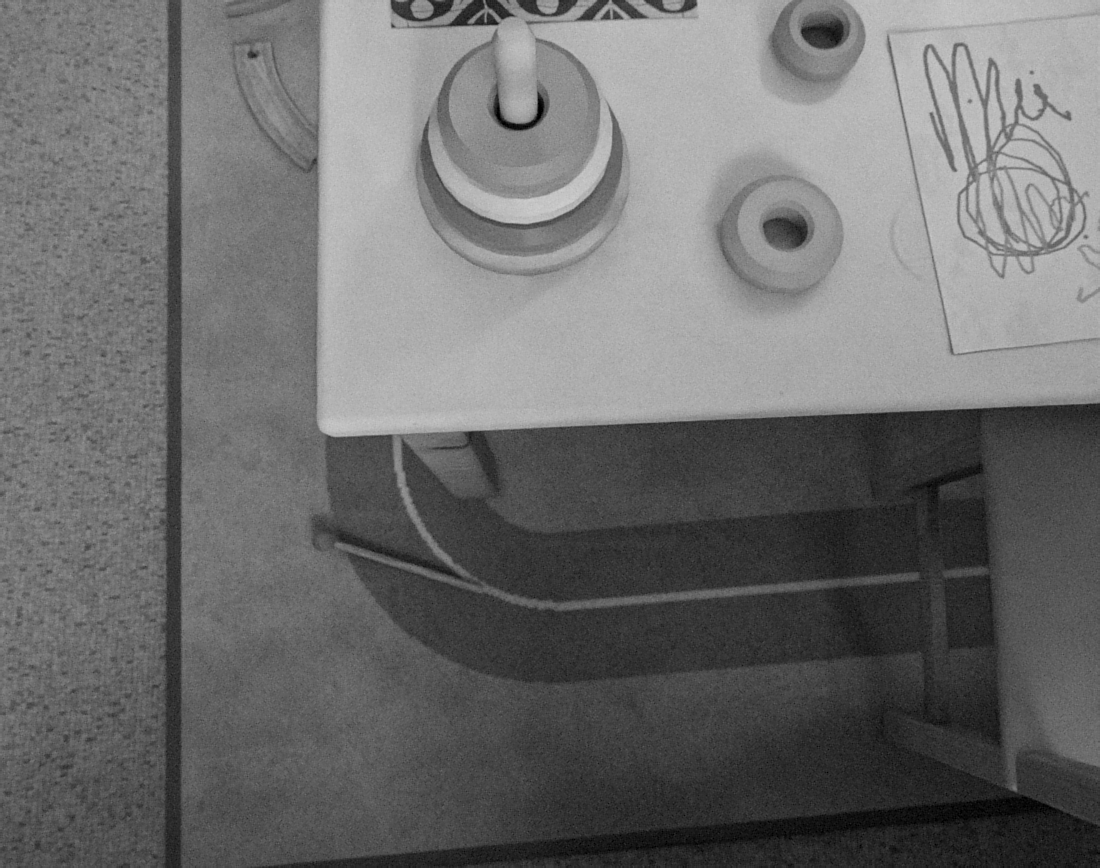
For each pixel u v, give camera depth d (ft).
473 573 3.108
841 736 3.020
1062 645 2.189
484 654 3.056
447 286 1.588
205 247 3.323
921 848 2.970
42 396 3.222
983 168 1.642
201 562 3.102
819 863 2.957
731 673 3.055
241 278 3.301
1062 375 1.572
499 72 1.269
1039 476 2.268
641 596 3.100
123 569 3.109
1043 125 1.660
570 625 3.078
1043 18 1.706
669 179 1.633
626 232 1.612
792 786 2.988
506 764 2.989
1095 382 1.570
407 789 2.970
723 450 3.202
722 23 1.695
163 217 3.359
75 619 3.075
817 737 3.019
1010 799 2.987
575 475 3.178
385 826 2.947
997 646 2.208
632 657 3.061
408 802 2.962
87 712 3.017
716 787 2.984
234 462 3.171
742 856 2.958
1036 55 1.687
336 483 3.161
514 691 3.034
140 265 3.322
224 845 2.929
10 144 3.407
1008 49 1.688
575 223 1.492
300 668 3.039
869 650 3.076
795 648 3.074
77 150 3.406
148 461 3.182
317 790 2.965
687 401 1.555
